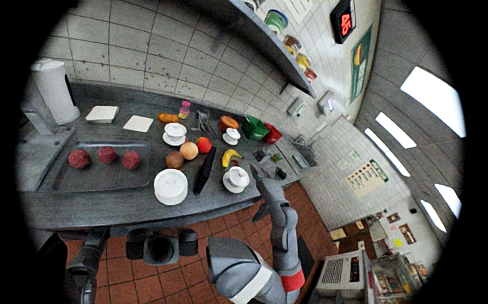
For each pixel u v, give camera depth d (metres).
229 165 0.540
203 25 0.315
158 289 0.393
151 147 0.362
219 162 0.517
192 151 0.391
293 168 0.949
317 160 2.418
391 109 1.045
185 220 0.744
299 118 1.330
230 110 0.845
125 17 0.146
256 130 0.770
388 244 1.737
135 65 0.320
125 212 0.187
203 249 0.811
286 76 0.707
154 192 0.273
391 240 1.727
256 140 0.892
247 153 0.700
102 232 0.148
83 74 0.187
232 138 0.623
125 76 0.328
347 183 1.783
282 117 1.178
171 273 0.530
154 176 0.304
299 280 0.125
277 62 0.528
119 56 0.246
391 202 0.975
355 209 1.551
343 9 0.250
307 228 1.696
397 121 1.052
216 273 0.088
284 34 0.444
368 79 1.102
